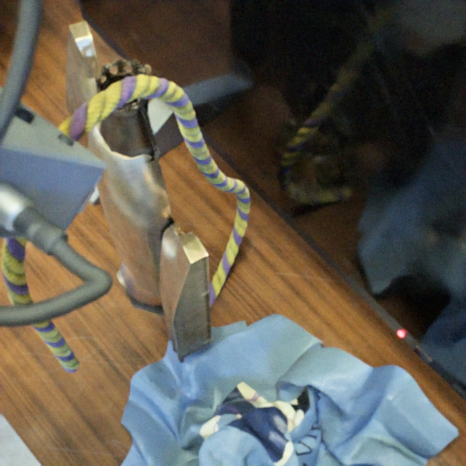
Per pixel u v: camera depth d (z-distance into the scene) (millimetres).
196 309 568
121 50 749
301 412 635
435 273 538
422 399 655
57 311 238
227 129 664
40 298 737
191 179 784
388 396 674
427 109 429
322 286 741
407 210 514
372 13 414
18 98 200
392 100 449
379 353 717
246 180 707
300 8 464
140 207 534
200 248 496
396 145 475
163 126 750
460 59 383
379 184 521
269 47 521
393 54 422
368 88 460
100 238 760
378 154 498
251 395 698
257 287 741
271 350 696
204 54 607
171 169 788
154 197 530
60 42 846
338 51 461
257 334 689
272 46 517
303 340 709
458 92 400
